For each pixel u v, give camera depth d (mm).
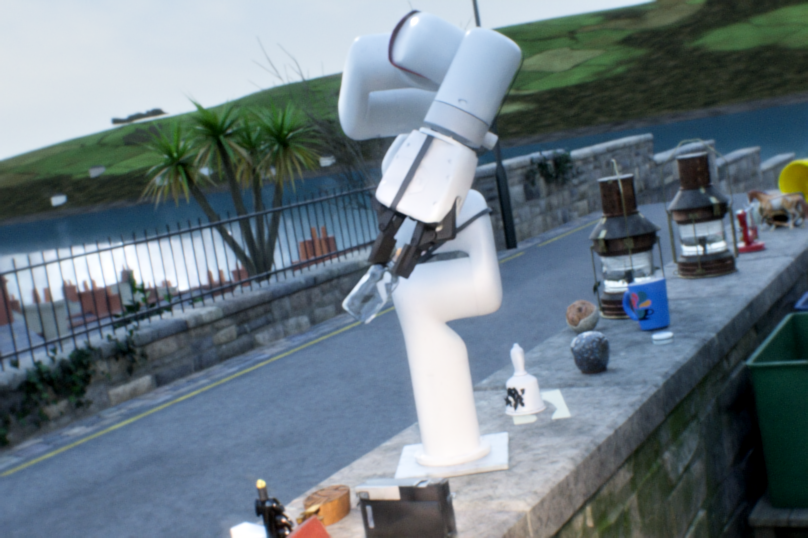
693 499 2393
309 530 1432
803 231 3966
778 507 2638
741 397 2807
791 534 2628
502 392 2325
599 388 2228
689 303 2964
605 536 1914
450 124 1384
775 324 3247
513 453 1881
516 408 2121
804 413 2570
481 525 1574
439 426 1844
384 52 1687
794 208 4324
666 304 2686
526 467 1795
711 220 3296
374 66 1685
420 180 1395
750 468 2823
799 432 2583
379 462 1967
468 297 1816
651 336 2633
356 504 1770
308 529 1431
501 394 2310
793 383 2568
